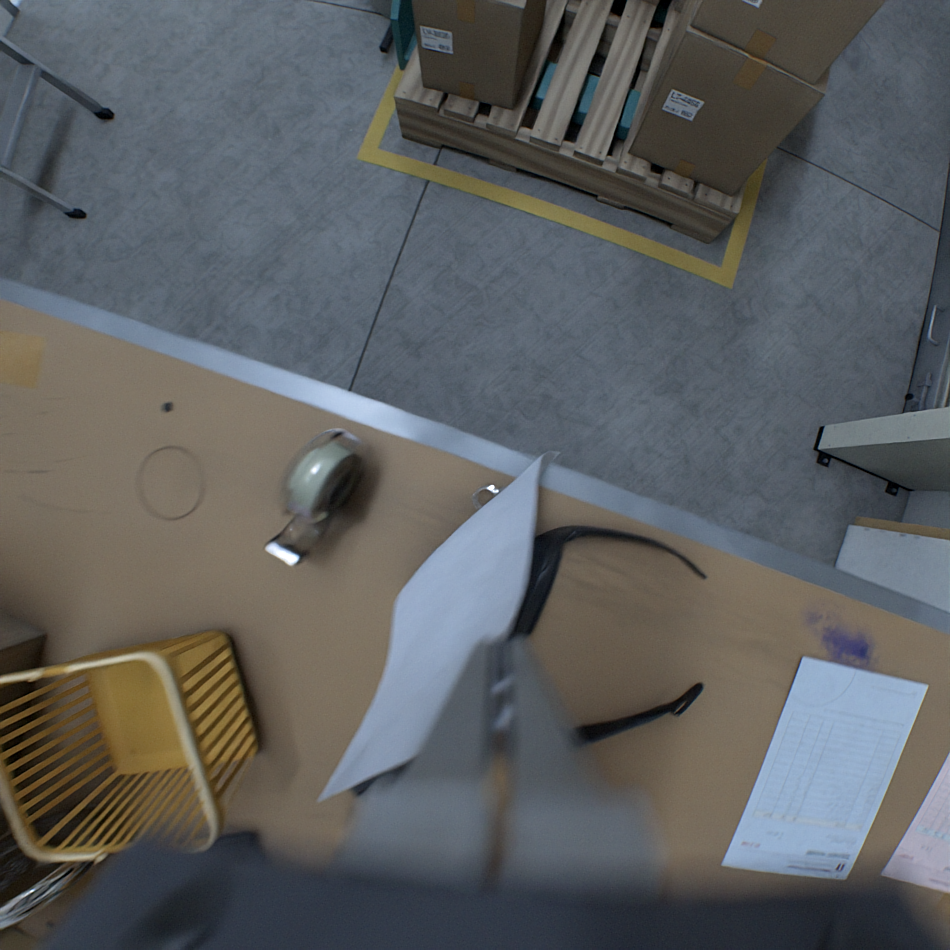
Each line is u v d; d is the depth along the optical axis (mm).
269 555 284
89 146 1180
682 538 281
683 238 1165
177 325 1186
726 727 282
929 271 1156
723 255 1165
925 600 904
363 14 1164
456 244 1173
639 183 1042
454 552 225
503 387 1178
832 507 1172
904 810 282
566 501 281
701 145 904
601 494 280
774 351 1167
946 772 280
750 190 1157
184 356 282
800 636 281
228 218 1179
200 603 285
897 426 905
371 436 282
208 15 1169
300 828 287
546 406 1177
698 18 653
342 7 1165
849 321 1163
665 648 282
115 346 283
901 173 1150
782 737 281
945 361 1053
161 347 282
